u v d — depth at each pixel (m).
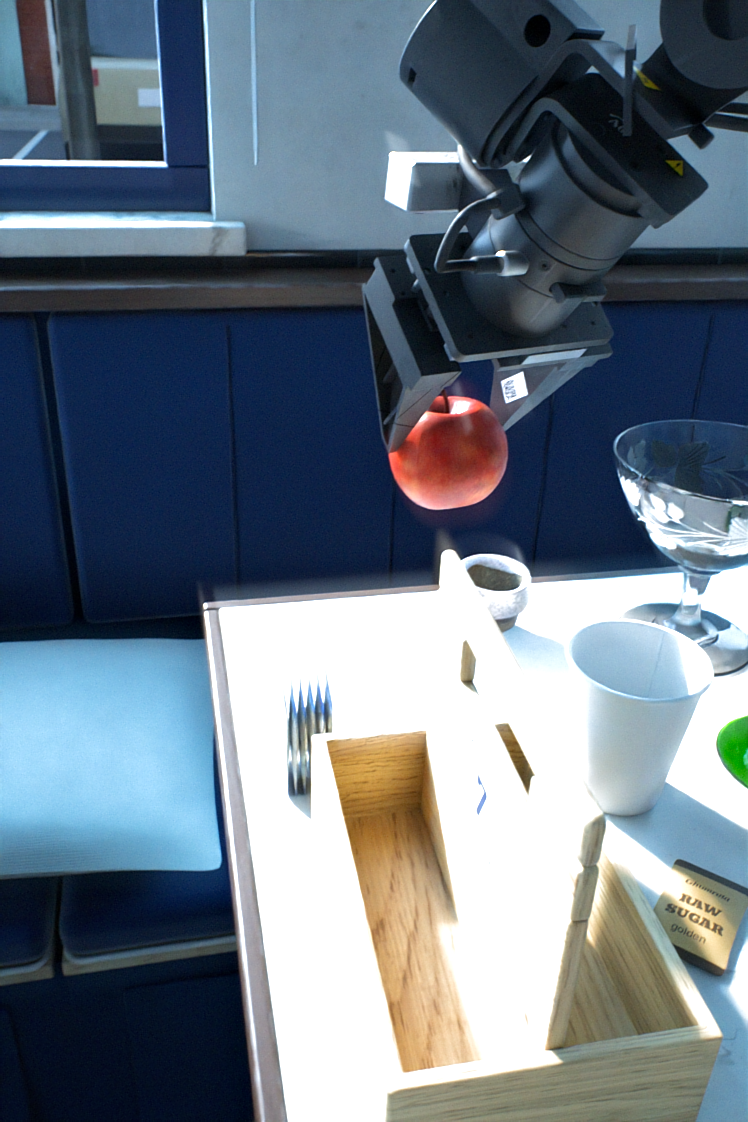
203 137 1.073
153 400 1.078
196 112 1.060
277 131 1.028
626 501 1.272
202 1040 0.932
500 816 0.391
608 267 0.449
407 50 0.423
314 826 0.521
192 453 1.116
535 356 0.496
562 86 0.437
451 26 0.409
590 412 1.200
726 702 0.649
